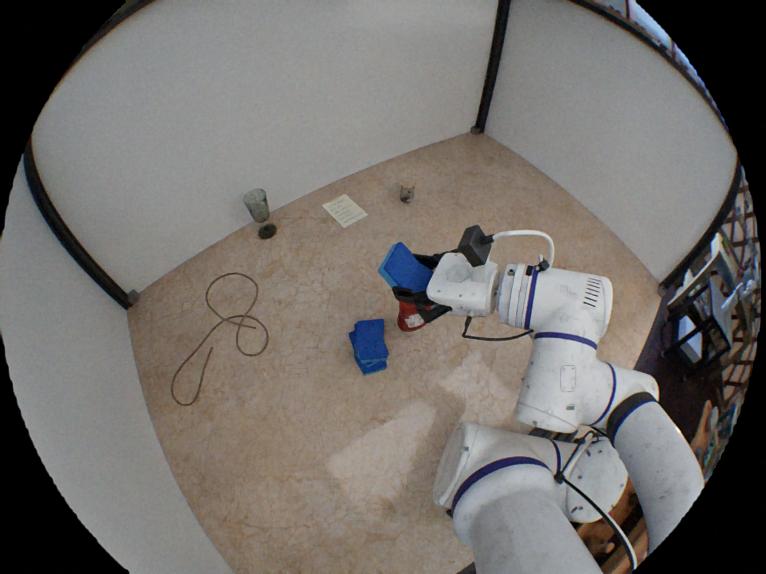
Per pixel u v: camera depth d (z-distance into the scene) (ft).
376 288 2.927
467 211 3.538
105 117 1.325
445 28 2.703
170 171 2.227
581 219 3.600
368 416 2.278
